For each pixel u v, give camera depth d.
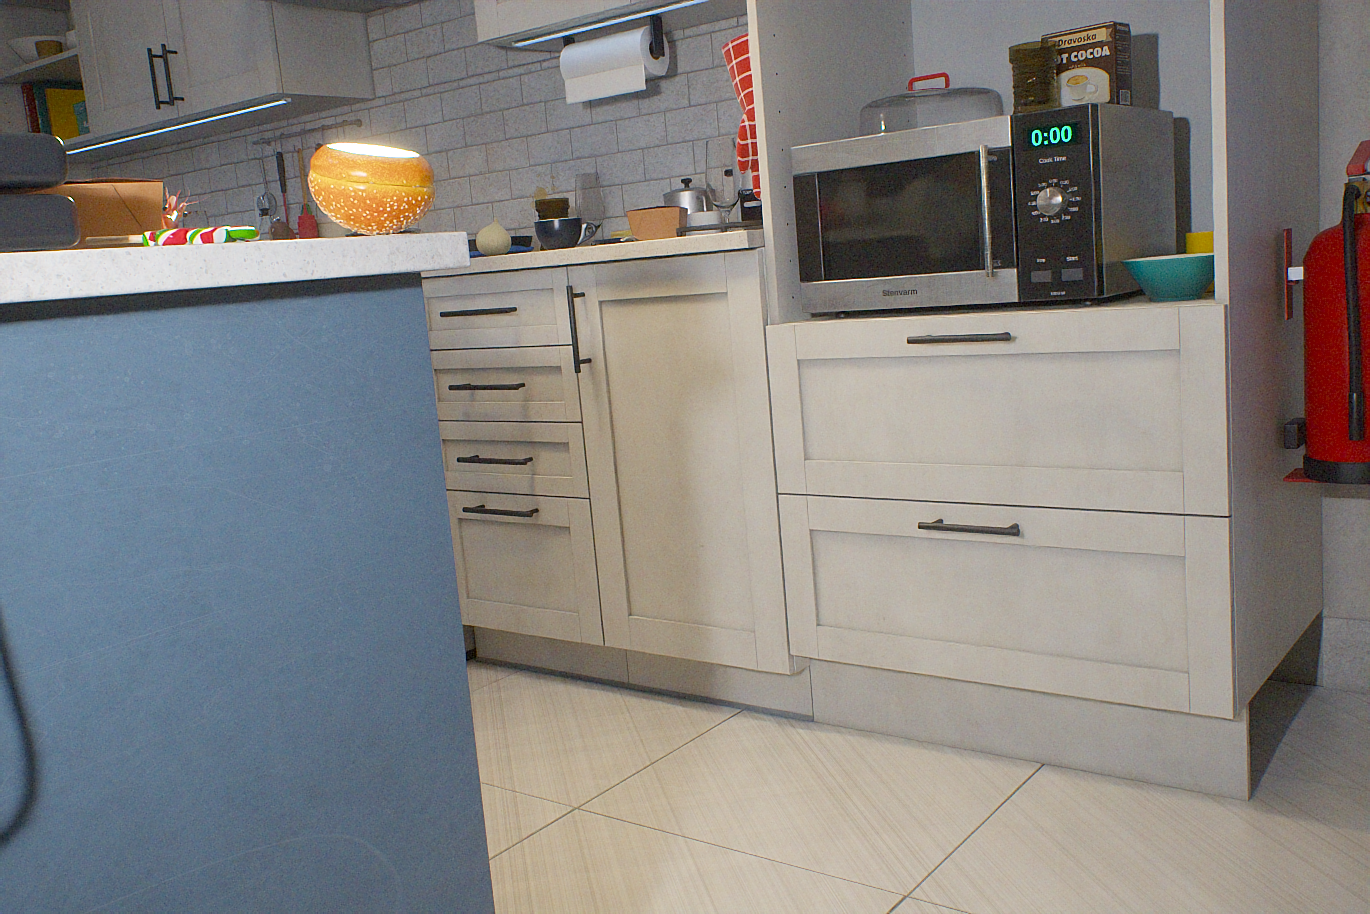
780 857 1.847
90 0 3.807
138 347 0.859
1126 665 1.906
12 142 0.813
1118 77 2.033
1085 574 1.925
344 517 0.998
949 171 1.994
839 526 2.170
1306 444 1.956
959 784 2.037
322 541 0.982
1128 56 2.055
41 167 0.826
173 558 0.883
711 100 2.897
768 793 2.067
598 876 1.837
